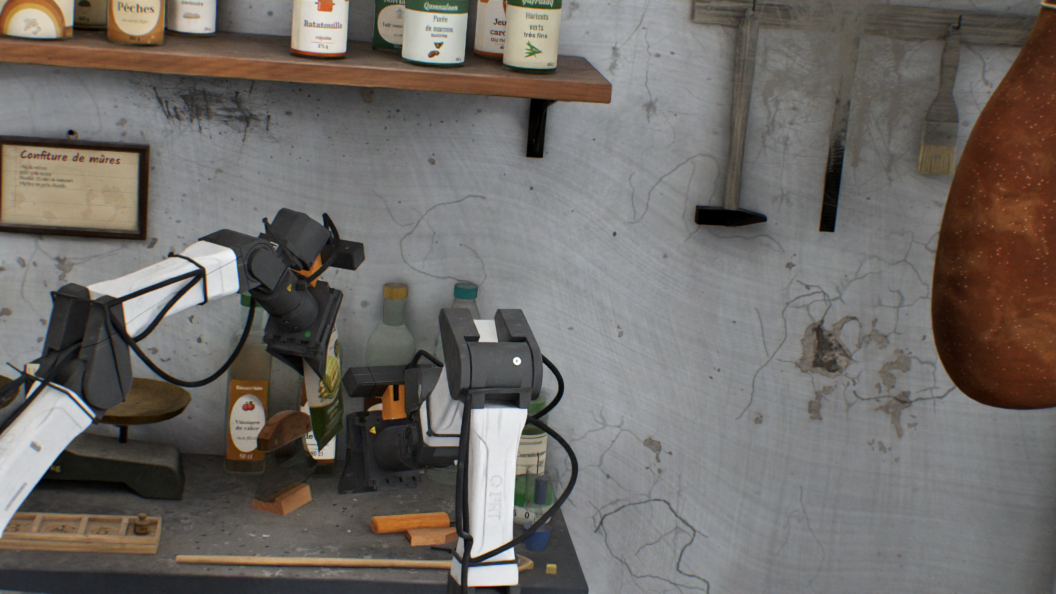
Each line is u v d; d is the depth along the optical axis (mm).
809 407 2976
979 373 1927
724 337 2934
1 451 2168
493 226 2851
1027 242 1864
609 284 2892
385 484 2453
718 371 2946
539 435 2838
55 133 2748
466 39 2779
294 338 2497
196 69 2477
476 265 2863
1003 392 1935
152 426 2870
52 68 2725
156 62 2469
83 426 2213
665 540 3006
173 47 2521
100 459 2660
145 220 2769
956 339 1920
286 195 2805
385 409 2449
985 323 1899
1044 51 1854
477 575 2099
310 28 2508
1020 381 1922
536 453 2843
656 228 2878
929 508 3040
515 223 2854
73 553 2476
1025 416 3019
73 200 2759
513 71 2565
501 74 2536
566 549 2631
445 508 2744
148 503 2667
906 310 2955
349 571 2494
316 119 2783
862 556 3049
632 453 2963
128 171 2756
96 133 2754
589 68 2674
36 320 2811
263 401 2781
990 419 3014
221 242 2367
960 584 3080
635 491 2980
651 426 2956
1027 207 1855
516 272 2872
